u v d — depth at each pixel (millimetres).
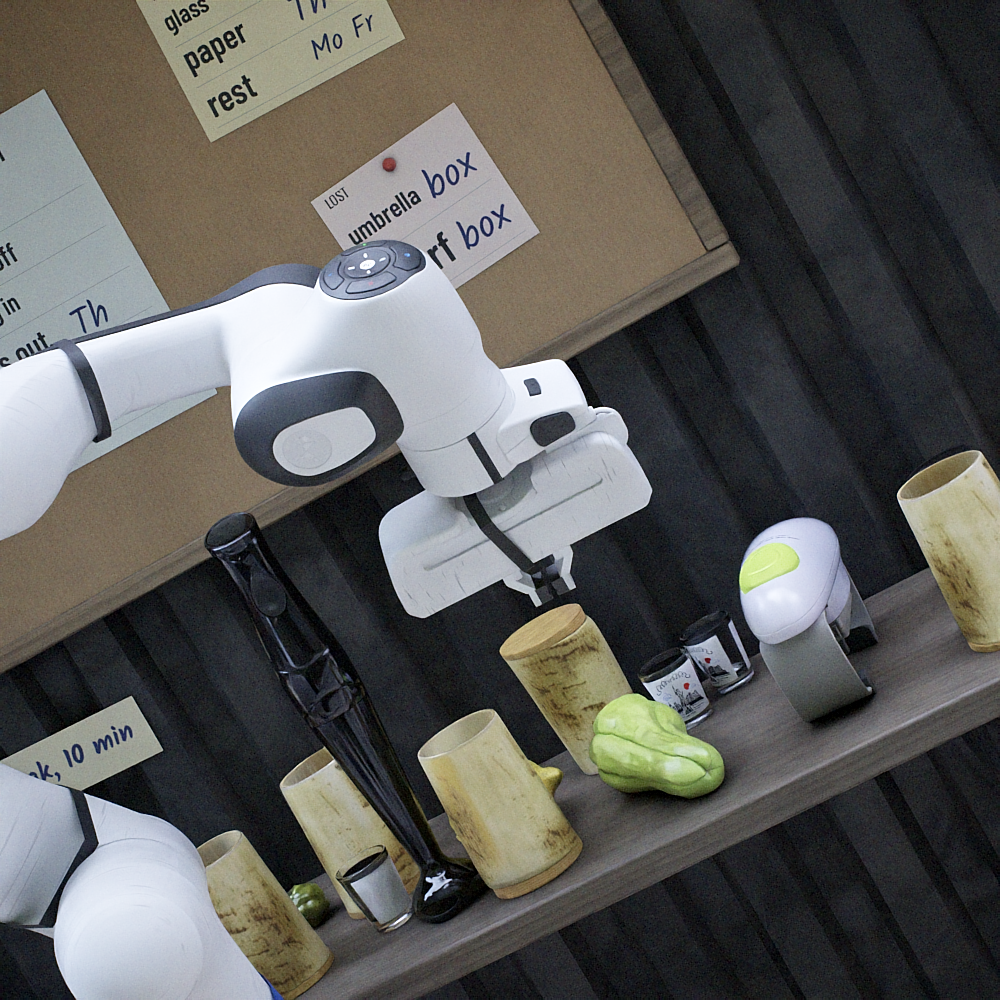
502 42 1684
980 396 1753
